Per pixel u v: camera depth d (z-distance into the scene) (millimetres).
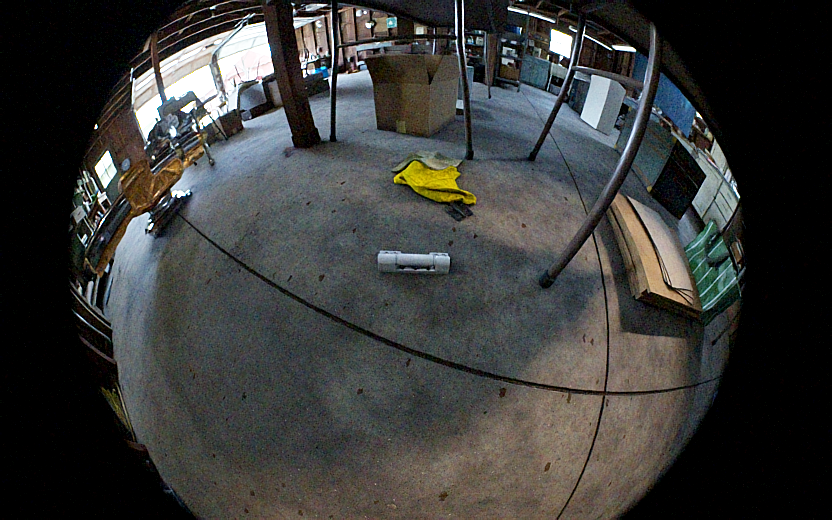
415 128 804
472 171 641
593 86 1201
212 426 194
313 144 844
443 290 395
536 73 3162
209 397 234
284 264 439
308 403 269
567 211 532
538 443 206
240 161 871
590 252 436
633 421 151
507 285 395
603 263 412
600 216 241
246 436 206
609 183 208
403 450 228
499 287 393
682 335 207
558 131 1058
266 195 616
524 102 1593
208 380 258
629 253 384
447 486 181
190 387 232
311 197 583
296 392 278
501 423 243
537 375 284
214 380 261
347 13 3243
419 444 233
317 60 4110
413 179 538
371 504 158
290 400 268
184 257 465
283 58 454
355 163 690
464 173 633
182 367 255
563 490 118
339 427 248
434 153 684
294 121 715
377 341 340
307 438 230
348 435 241
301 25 3261
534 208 534
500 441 223
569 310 349
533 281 396
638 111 108
